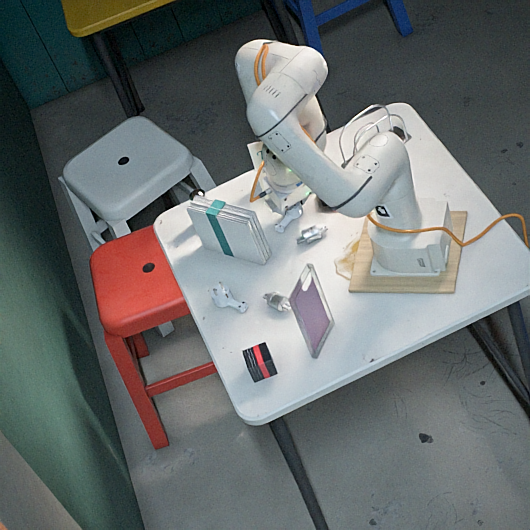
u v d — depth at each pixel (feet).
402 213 6.384
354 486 8.601
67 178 9.644
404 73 11.590
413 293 6.606
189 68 12.689
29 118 12.700
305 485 7.150
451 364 9.081
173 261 7.341
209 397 9.553
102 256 8.868
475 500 8.242
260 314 6.833
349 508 8.490
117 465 8.891
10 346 7.107
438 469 8.494
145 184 9.293
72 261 11.143
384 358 6.370
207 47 12.854
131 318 8.357
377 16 12.342
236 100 12.076
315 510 7.360
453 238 6.597
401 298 6.607
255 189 7.570
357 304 6.671
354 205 5.976
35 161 11.701
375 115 7.717
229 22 13.021
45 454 6.790
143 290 8.509
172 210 7.666
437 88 11.297
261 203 7.465
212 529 8.704
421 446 8.664
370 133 7.612
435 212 6.599
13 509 4.977
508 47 11.401
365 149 6.115
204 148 11.705
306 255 7.044
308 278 6.914
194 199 7.090
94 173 9.582
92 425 8.600
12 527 4.850
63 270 10.431
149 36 12.830
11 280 7.993
